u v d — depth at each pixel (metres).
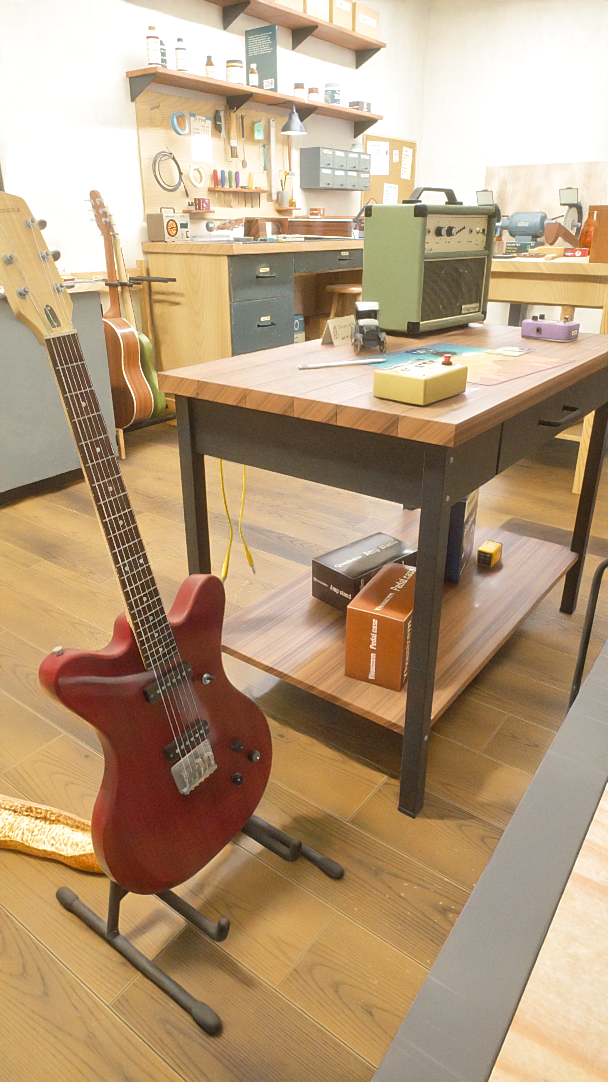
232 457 1.273
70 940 1.072
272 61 3.725
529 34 4.765
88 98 3.158
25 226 0.842
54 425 2.753
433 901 1.134
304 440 1.158
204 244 3.331
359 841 1.244
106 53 3.173
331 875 1.168
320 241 3.768
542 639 1.847
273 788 1.360
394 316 1.646
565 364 1.352
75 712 0.901
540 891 0.280
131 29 3.243
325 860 1.179
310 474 1.175
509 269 2.676
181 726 1.038
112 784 0.955
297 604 1.637
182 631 1.032
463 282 1.724
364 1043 0.937
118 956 1.048
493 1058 0.225
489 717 1.556
